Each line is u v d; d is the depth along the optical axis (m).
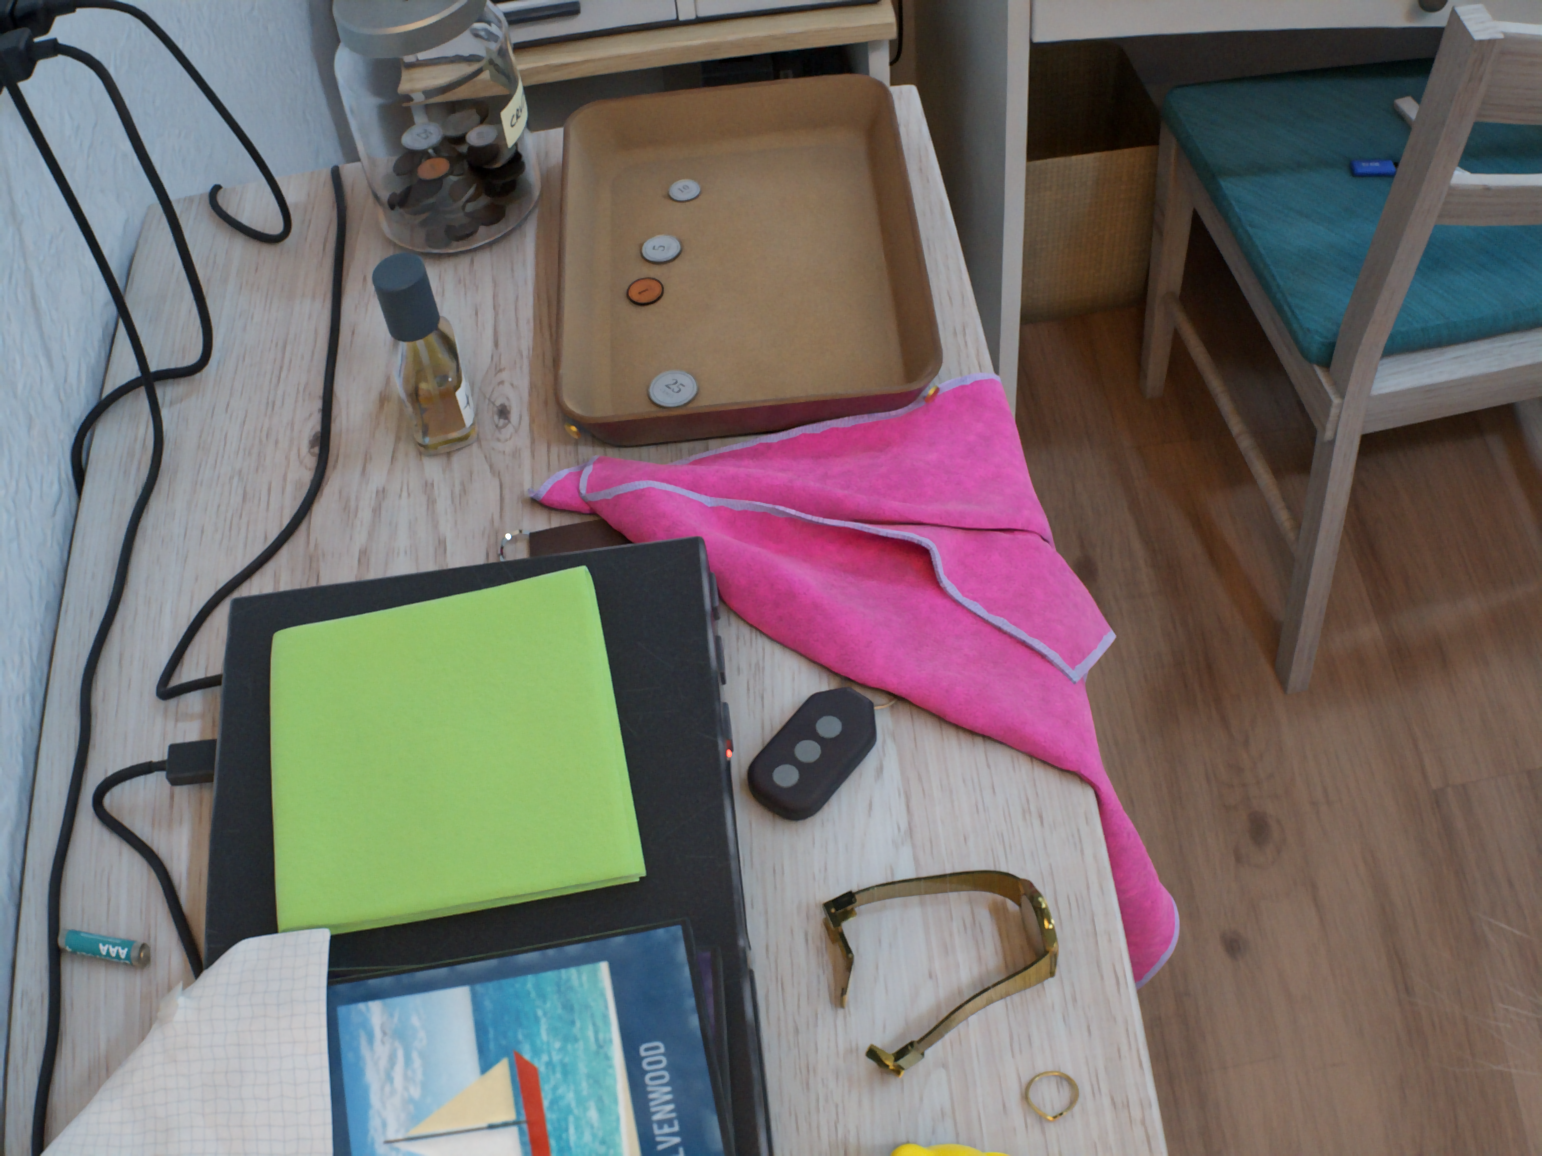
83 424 0.829
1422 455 1.837
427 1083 0.521
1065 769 0.667
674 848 0.614
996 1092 0.594
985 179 1.587
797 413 0.764
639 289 0.846
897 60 1.938
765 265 0.851
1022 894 0.622
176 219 0.754
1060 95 1.956
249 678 0.673
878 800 0.671
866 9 1.451
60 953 0.652
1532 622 1.690
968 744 0.683
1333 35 1.998
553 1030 0.530
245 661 0.678
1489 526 1.771
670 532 0.726
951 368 0.805
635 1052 0.524
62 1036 0.628
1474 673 1.660
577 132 0.890
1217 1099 1.423
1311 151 1.501
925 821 0.664
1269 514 1.804
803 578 0.713
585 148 0.895
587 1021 0.532
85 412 0.858
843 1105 0.596
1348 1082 1.416
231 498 0.793
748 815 0.672
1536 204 1.155
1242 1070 1.437
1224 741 1.643
